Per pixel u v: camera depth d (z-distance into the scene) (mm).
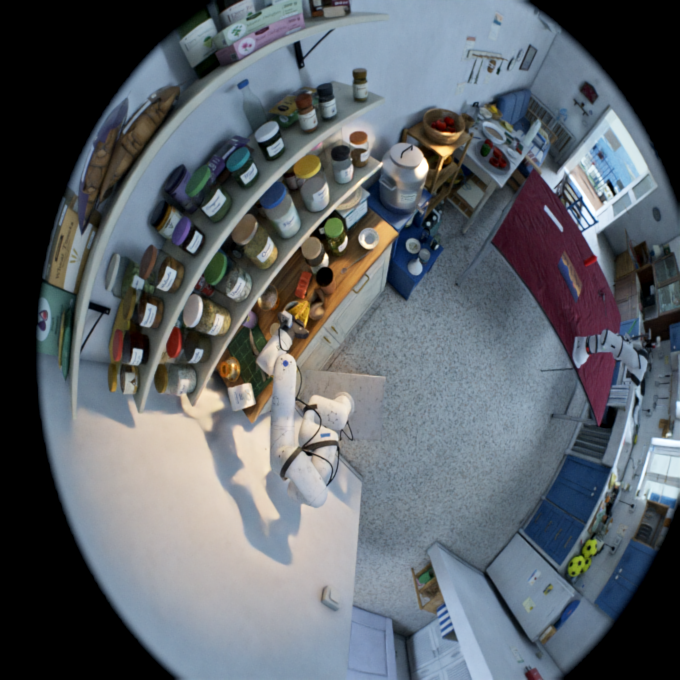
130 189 104
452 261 1884
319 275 904
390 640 1218
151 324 315
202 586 223
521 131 1585
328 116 371
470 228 1917
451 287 1863
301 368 1223
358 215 958
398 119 820
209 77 109
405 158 828
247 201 369
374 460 1747
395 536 1683
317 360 1433
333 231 827
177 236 285
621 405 1016
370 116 689
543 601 665
